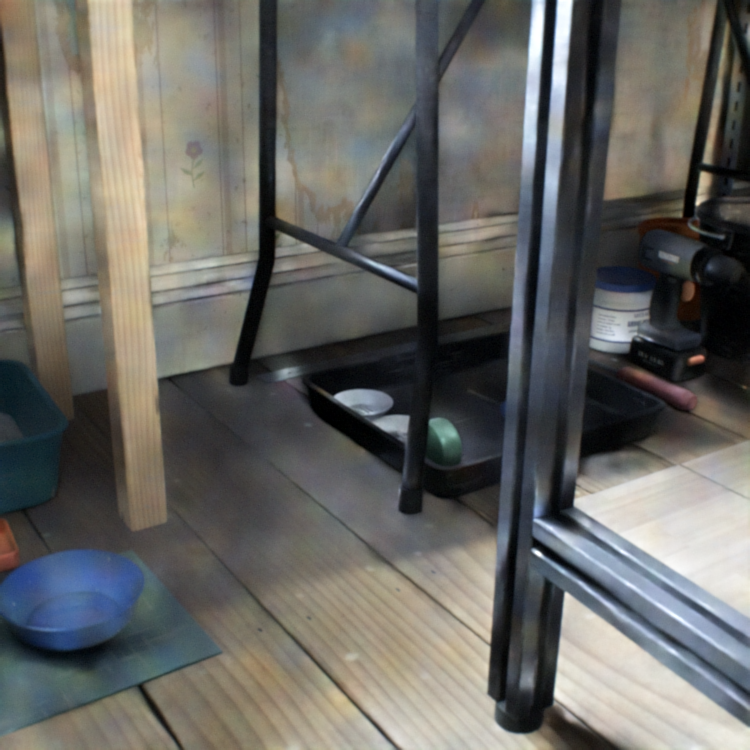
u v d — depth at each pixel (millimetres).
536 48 710
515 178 1945
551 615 867
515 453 820
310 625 1051
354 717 924
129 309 1120
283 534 1217
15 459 1218
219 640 1025
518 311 782
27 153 1349
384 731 908
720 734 908
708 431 1503
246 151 1626
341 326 1808
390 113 1748
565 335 781
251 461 1392
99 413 1529
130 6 1016
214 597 1094
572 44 682
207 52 1539
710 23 2095
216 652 1002
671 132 2135
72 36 1425
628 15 1968
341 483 1337
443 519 1255
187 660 990
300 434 1473
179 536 1209
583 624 1059
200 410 1546
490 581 1131
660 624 708
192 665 988
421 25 1117
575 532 795
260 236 1545
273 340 1741
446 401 1580
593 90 709
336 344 1820
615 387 1544
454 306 1935
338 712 929
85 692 943
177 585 1114
